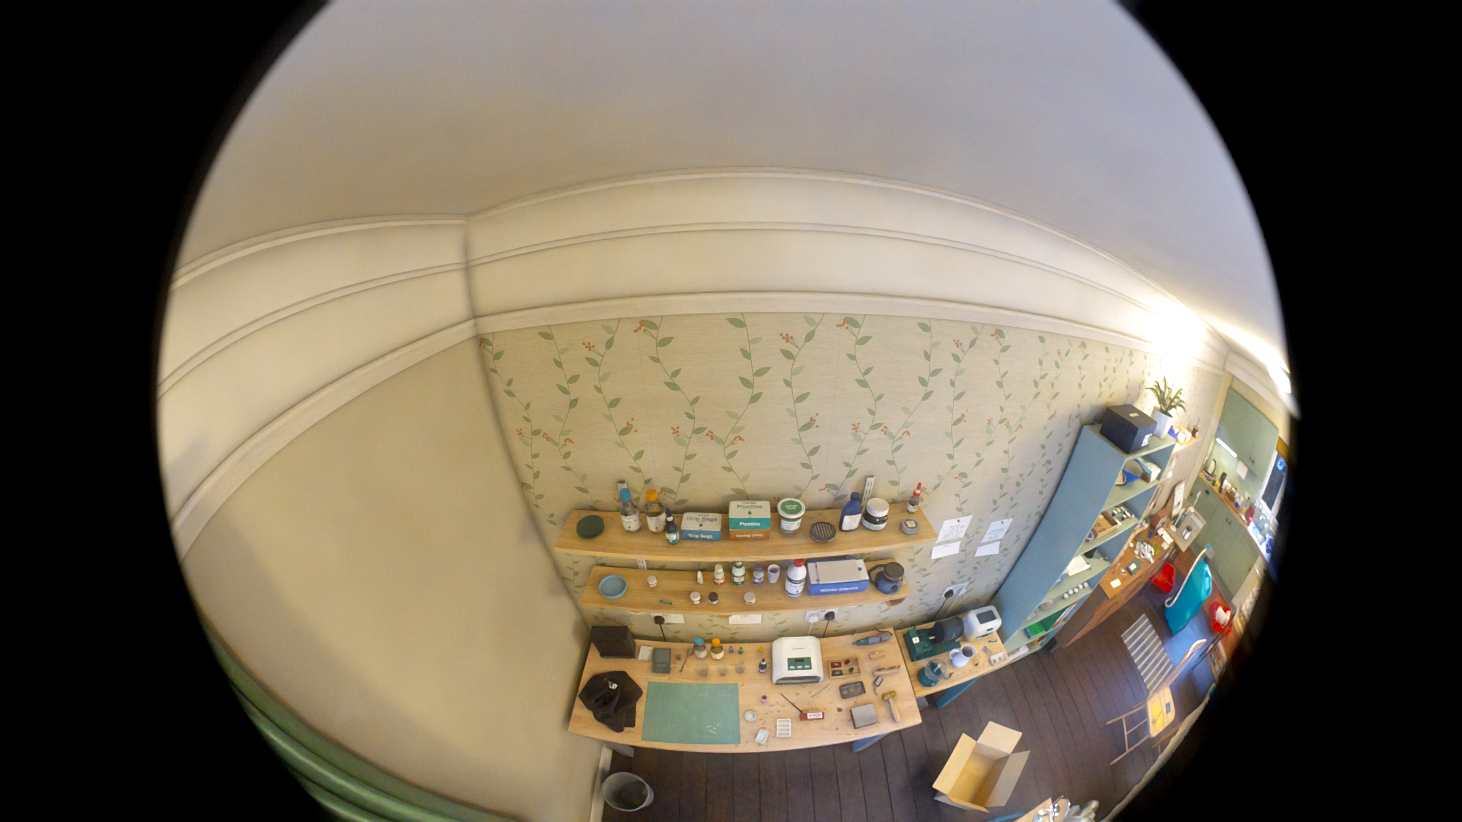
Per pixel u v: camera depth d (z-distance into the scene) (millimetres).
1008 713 1132
